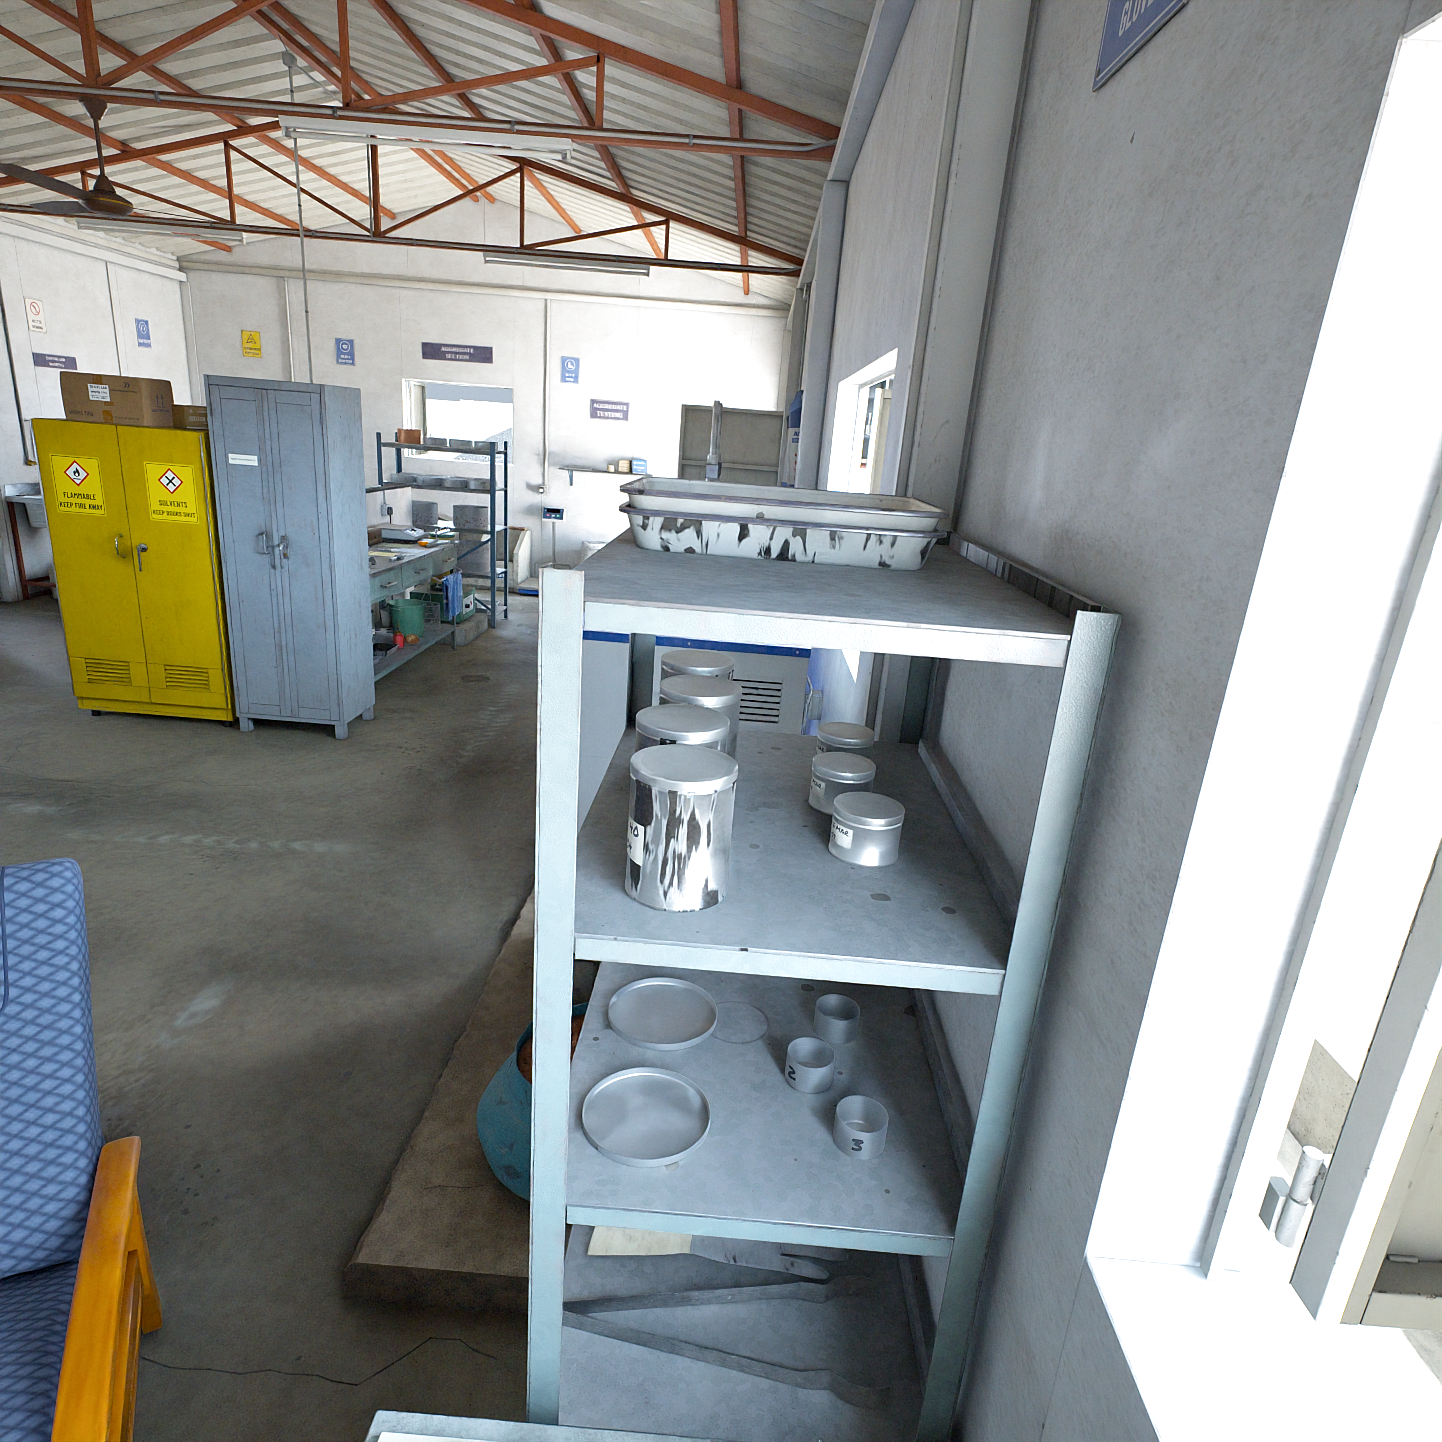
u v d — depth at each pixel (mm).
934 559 1114
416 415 10228
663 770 831
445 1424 927
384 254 9369
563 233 9247
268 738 5093
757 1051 1129
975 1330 955
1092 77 914
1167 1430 584
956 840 1050
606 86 4495
